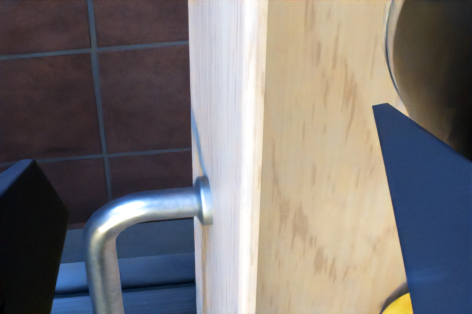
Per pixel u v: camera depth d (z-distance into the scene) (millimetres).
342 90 234
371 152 250
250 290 283
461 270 78
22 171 116
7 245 111
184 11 1366
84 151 1528
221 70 293
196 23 345
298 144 244
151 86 1453
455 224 84
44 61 1396
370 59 228
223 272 352
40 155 1522
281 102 234
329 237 271
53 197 122
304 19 218
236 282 287
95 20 1358
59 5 1332
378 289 290
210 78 323
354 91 234
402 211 88
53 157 1529
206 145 358
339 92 234
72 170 1553
